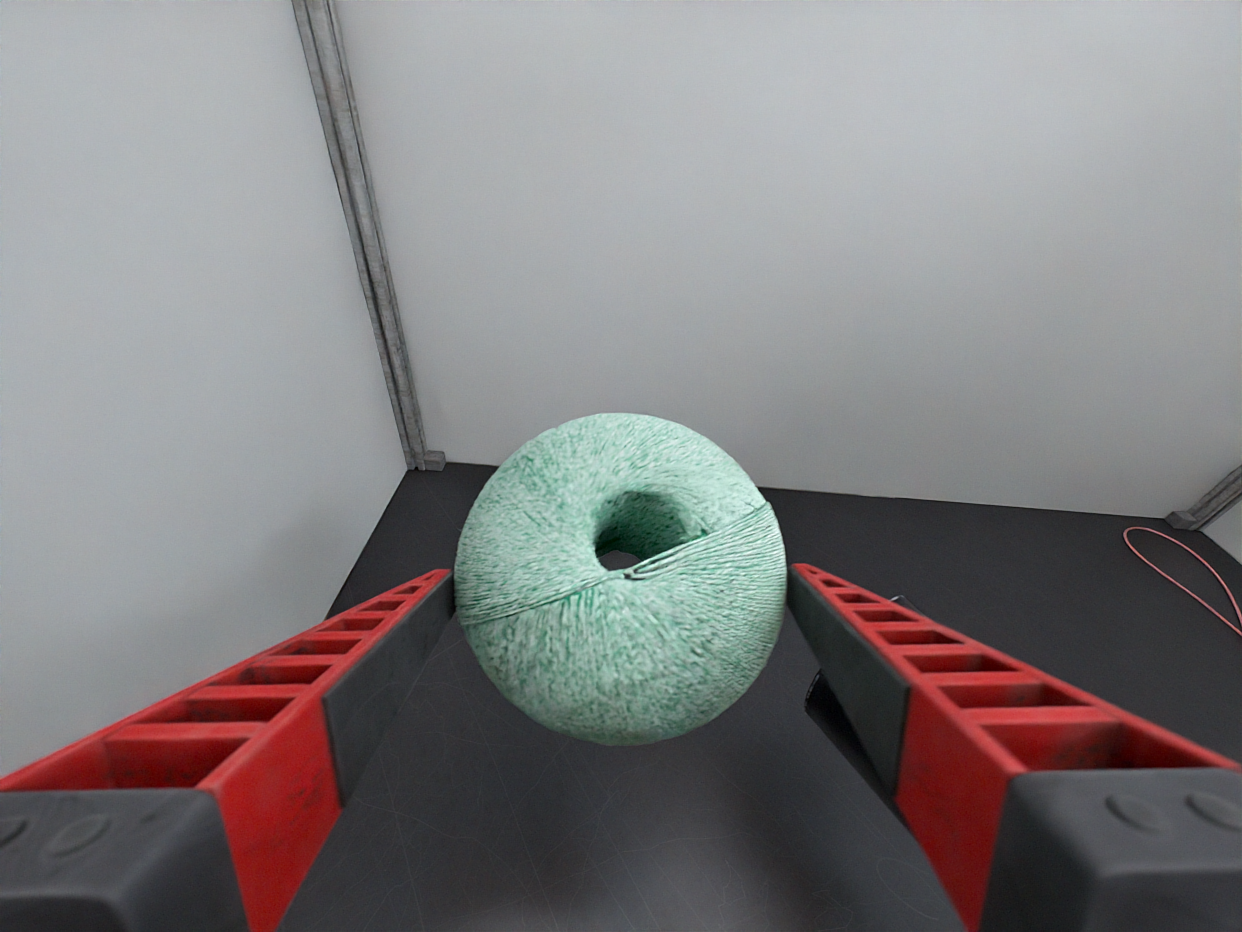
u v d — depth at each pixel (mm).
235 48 272
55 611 203
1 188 174
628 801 335
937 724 74
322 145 358
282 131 315
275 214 315
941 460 586
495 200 405
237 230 284
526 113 367
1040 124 372
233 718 80
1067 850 53
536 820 321
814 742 379
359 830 307
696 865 312
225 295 279
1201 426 554
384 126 372
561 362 501
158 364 241
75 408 205
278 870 70
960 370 508
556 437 143
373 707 94
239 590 310
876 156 385
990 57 347
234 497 299
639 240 425
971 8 330
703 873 309
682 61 348
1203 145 381
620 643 112
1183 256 435
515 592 118
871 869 320
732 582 120
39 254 187
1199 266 440
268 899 68
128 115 217
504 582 120
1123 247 430
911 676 82
